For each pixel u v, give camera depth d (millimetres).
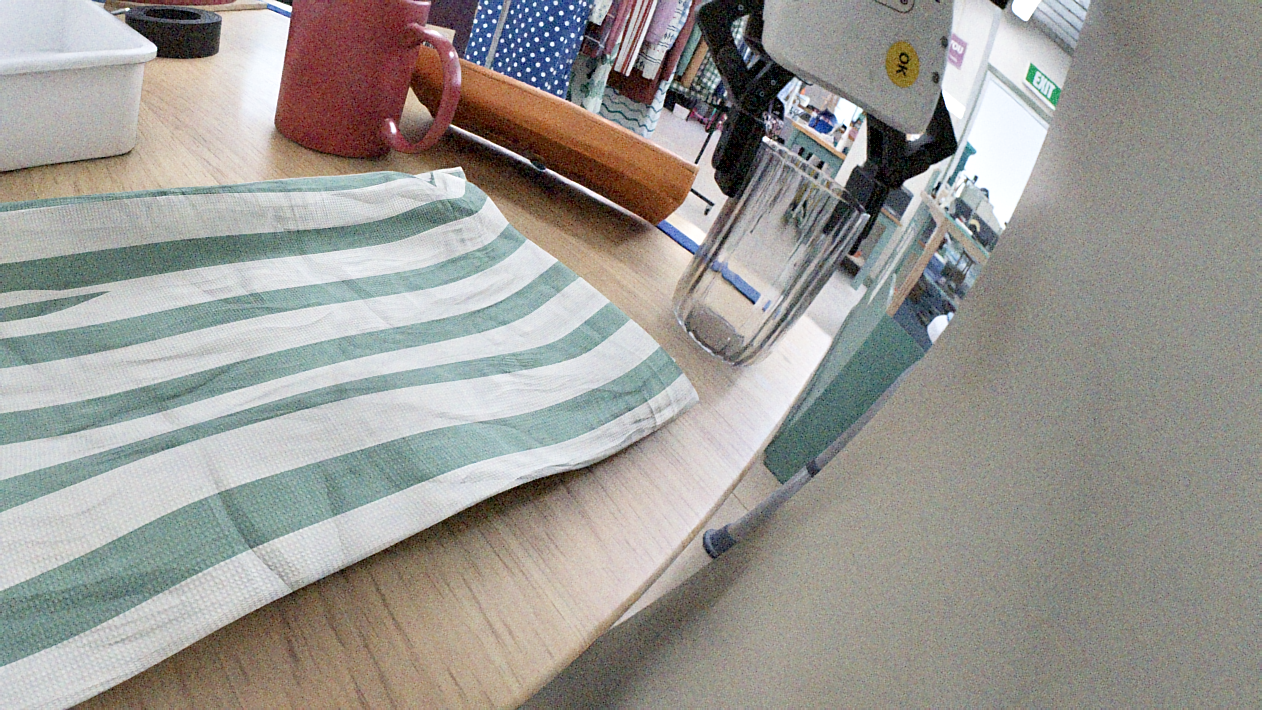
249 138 322
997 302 62
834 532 101
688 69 1601
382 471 120
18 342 159
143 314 174
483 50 1574
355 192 217
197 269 192
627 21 1366
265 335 174
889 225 2101
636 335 189
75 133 262
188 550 101
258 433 123
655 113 1683
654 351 182
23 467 121
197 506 107
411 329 184
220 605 94
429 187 222
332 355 169
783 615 91
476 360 165
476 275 215
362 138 308
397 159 327
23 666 87
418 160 331
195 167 283
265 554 101
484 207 235
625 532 141
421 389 144
